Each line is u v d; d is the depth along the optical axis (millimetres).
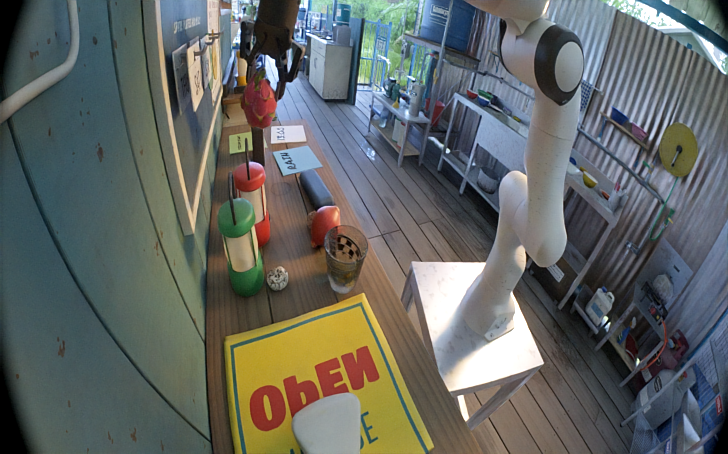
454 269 868
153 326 186
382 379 384
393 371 397
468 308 711
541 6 286
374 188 2495
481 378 587
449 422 348
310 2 6052
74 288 80
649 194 1248
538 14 300
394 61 9465
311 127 3301
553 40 273
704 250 784
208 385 310
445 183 2887
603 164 1643
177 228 306
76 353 71
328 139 3112
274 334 399
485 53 2699
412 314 1546
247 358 357
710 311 702
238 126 951
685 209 944
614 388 1215
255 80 377
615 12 1219
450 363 611
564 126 377
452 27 2466
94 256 107
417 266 846
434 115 3020
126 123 163
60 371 55
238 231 362
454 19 2416
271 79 4886
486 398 1199
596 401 1158
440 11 2428
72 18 59
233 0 6807
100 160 120
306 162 822
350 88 4271
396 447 311
